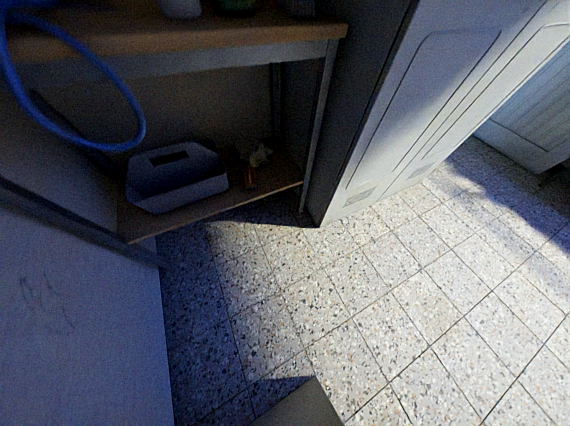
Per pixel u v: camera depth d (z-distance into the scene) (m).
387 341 0.772
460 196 1.267
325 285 0.878
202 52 0.322
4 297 0.334
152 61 0.302
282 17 0.373
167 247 0.925
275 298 0.832
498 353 0.777
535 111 1.345
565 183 1.425
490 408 0.680
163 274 0.854
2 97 0.467
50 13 0.285
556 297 0.926
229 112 0.817
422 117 0.576
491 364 0.754
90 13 0.299
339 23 0.379
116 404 0.451
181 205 0.701
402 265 0.962
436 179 1.345
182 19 0.317
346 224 1.076
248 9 0.346
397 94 0.434
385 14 0.334
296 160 0.968
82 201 0.586
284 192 1.175
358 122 0.484
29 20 0.225
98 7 0.318
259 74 0.751
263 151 0.840
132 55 0.287
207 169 0.748
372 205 1.168
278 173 0.840
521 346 0.797
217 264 0.896
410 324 0.813
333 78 0.510
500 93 0.711
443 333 0.805
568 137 1.260
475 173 1.414
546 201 1.301
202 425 0.606
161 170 0.652
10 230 0.379
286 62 0.706
